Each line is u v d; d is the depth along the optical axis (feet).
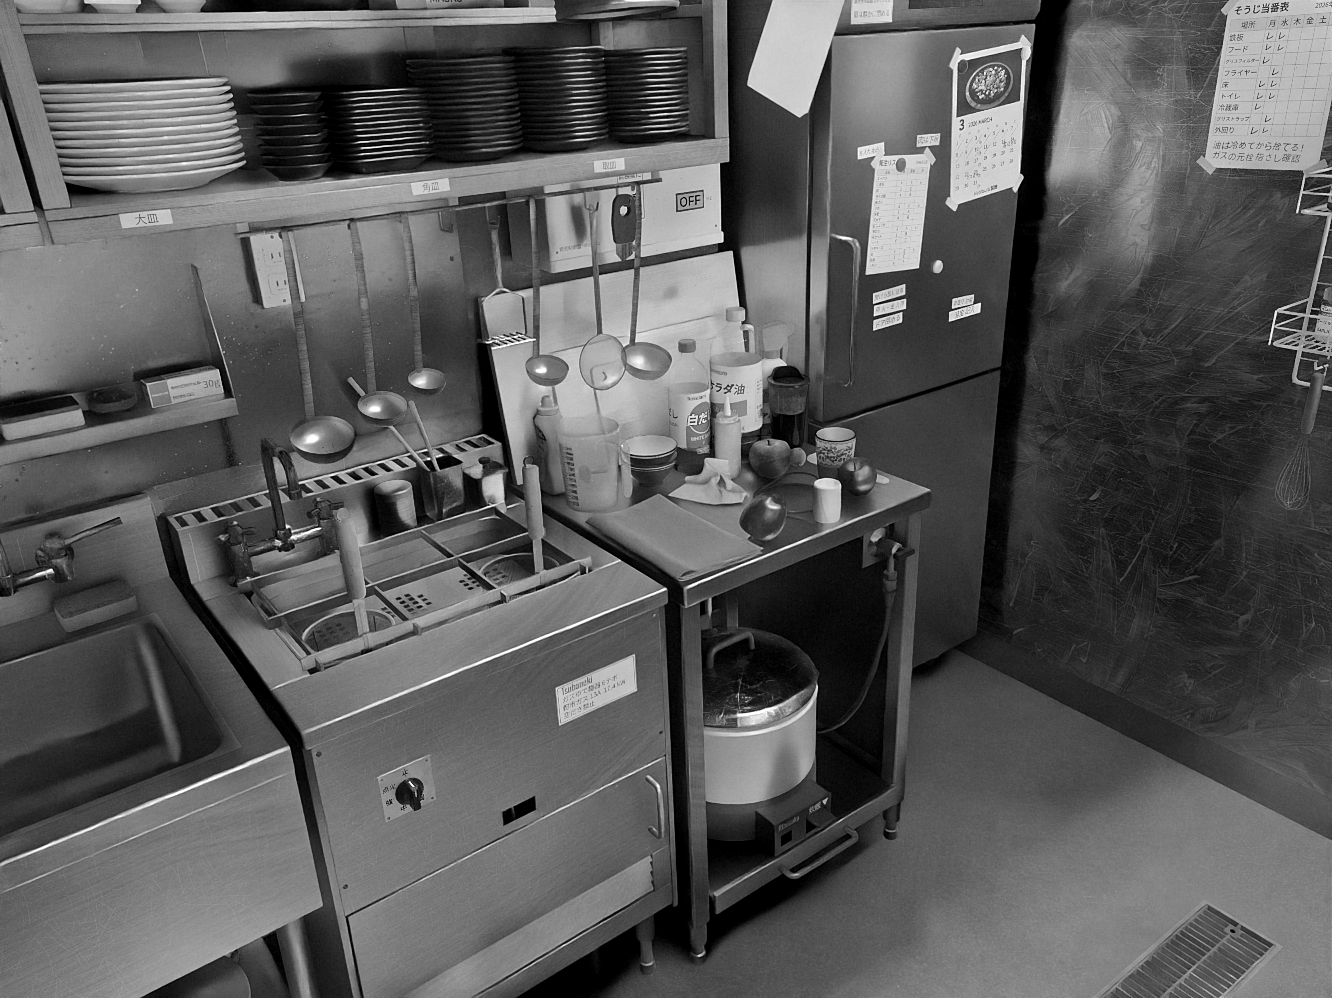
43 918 4.081
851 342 7.197
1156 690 8.423
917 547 6.816
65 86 4.208
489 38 6.208
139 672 5.574
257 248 5.682
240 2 5.345
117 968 4.325
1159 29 7.051
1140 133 7.327
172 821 4.256
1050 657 9.178
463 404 6.822
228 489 6.089
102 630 5.425
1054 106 7.777
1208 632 7.928
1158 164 7.284
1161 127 7.204
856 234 7.112
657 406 7.346
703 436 6.928
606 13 4.864
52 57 5.002
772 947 6.900
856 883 7.380
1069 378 8.276
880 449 7.954
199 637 5.321
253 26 4.776
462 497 6.460
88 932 4.205
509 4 5.719
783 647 7.202
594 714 5.605
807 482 6.816
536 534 5.532
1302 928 6.924
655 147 5.683
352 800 4.853
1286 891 7.208
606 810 5.874
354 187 4.793
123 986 4.365
